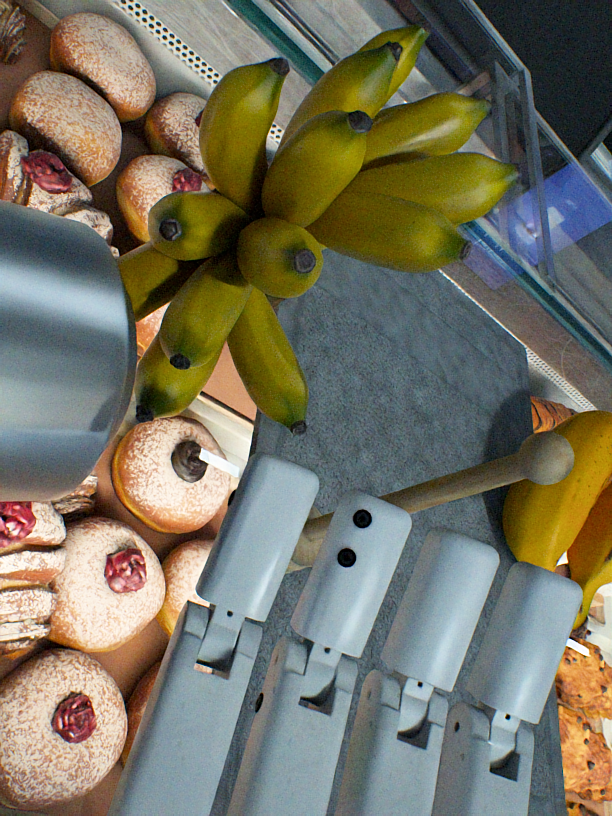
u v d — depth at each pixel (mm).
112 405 145
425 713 136
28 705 396
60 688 408
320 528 206
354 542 132
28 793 386
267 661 220
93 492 495
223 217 201
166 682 121
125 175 568
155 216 184
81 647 443
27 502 384
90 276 143
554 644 140
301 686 128
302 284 179
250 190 209
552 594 140
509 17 759
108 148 545
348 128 173
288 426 220
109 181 596
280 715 125
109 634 446
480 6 743
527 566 144
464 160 214
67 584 437
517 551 325
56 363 135
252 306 229
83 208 502
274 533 129
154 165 571
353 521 133
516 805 133
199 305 197
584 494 326
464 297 403
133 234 577
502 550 338
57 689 407
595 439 344
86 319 139
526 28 771
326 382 288
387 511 134
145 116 655
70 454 145
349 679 133
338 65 199
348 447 283
